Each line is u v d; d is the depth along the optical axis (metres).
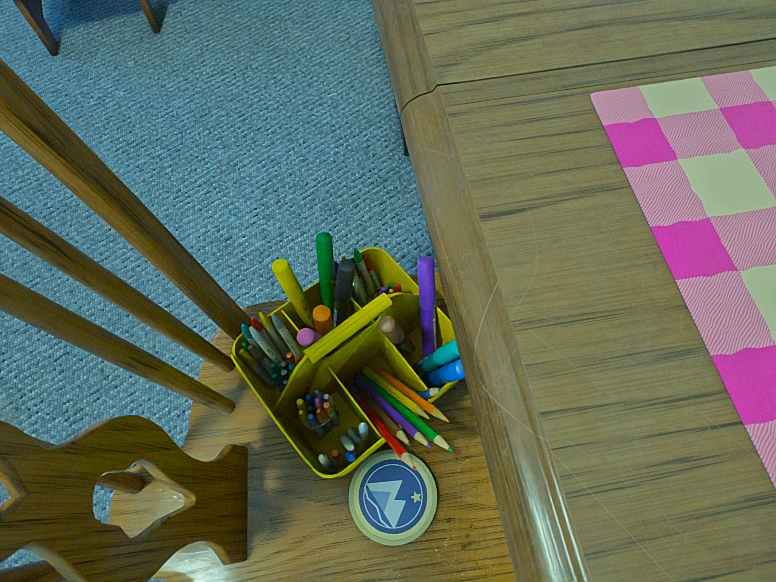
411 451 0.492
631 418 0.198
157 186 1.181
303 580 0.442
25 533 0.242
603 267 0.228
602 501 0.185
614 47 0.291
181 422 0.941
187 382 0.421
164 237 0.401
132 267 1.086
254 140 1.242
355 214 1.146
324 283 0.469
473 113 0.269
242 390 0.512
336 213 1.147
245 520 0.456
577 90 0.276
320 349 0.386
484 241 0.235
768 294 0.221
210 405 0.467
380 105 1.293
